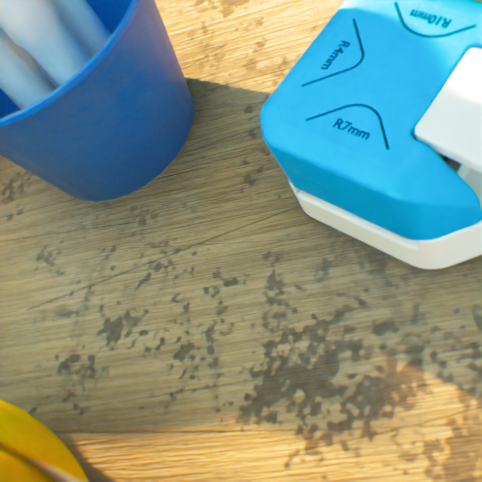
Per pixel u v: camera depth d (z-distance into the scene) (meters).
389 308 0.187
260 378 0.192
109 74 0.198
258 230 0.214
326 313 0.193
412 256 0.184
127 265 0.227
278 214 0.214
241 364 0.196
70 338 0.222
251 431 0.186
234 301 0.206
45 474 0.070
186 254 0.220
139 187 0.239
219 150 0.235
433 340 0.179
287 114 0.184
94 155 0.217
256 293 0.204
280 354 0.193
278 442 0.181
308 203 0.201
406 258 0.187
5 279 0.244
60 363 0.218
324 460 0.175
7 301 0.239
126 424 0.200
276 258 0.207
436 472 0.163
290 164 0.186
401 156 0.165
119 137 0.216
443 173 0.165
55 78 0.212
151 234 0.229
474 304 0.179
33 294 0.236
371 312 0.189
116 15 0.247
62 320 0.226
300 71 0.189
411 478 0.165
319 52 0.190
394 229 0.178
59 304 0.230
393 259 0.193
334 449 0.175
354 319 0.190
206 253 0.217
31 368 0.222
